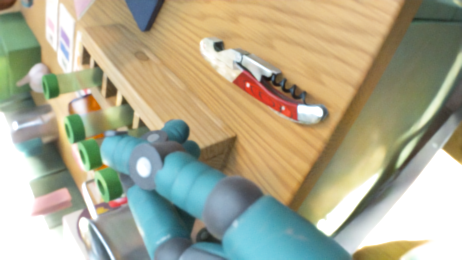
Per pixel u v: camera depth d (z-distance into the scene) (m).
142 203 0.132
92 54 0.325
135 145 0.129
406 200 0.564
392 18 0.163
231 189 0.108
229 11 0.245
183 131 0.177
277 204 0.107
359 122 0.261
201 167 0.119
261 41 0.231
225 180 0.113
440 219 0.521
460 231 0.495
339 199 0.470
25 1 0.353
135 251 0.263
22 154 0.590
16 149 0.570
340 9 0.183
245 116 0.261
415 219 0.557
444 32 0.291
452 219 0.504
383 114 0.309
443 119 0.937
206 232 0.190
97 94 0.337
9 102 0.807
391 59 0.217
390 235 0.603
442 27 0.272
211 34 0.266
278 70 0.224
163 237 0.117
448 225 0.511
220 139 0.262
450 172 0.493
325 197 0.375
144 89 0.282
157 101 0.275
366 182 0.581
